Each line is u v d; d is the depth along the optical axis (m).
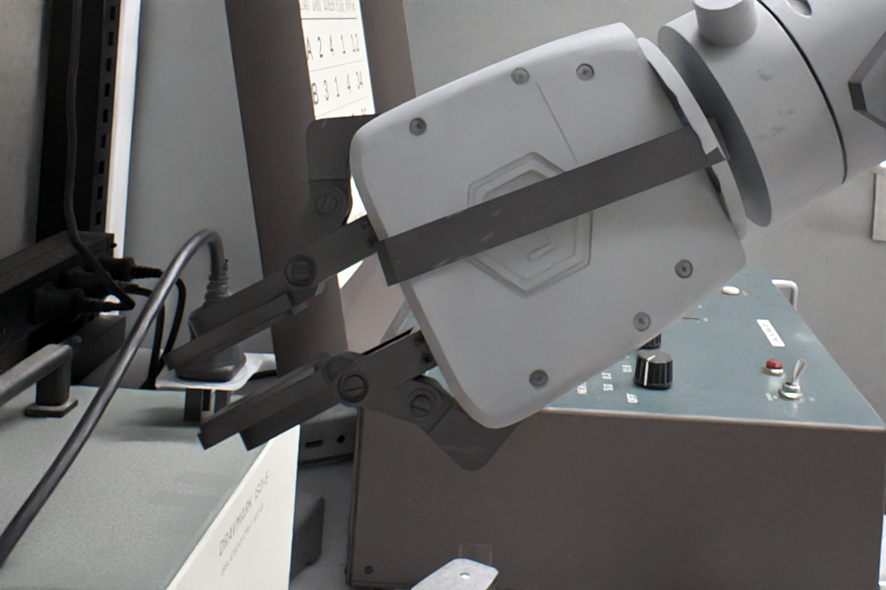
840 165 0.325
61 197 0.994
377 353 0.311
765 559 0.630
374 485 0.622
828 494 0.631
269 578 0.507
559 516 0.626
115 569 0.376
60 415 0.502
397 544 0.623
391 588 0.623
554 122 0.315
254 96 0.619
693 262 0.314
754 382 0.698
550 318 0.305
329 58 0.852
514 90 0.317
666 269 0.312
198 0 1.227
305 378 0.306
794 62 0.316
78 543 0.391
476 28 1.215
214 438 0.300
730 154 0.341
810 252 1.200
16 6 0.944
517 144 0.312
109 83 1.021
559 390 0.304
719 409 0.644
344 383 0.309
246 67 0.618
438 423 0.317
